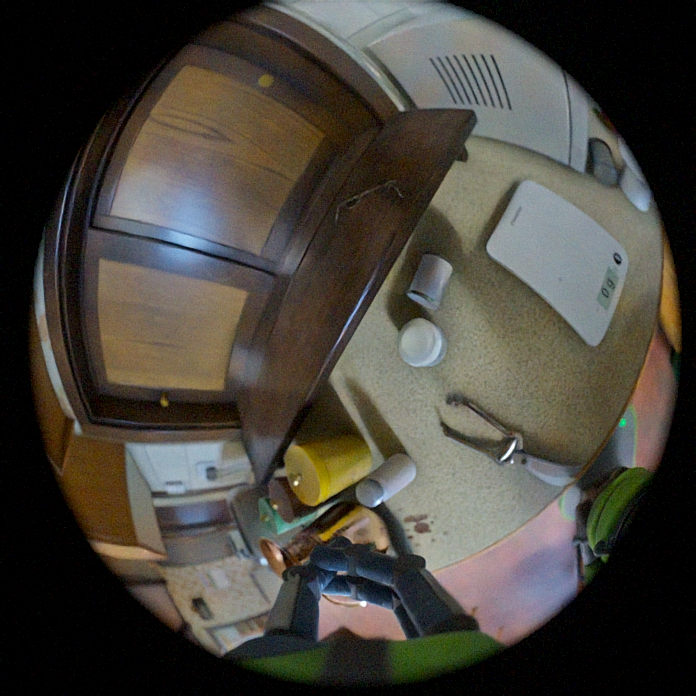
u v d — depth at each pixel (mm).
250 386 521
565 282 159
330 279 331
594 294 126
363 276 283
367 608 1045
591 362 136
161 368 374
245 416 542
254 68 131
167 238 264
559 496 126
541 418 181
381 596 53
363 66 170
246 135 244
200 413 485
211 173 254
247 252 412
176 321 357
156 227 234
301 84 203
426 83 168
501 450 211
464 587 629
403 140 255
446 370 287
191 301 363
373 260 274
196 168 226
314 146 340
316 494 255
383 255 265
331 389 444
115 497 135
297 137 306
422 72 144
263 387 460
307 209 423
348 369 417
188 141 176
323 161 374
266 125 251
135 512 176
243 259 412
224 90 140
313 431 472
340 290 312
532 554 439
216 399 550
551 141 110
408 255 350
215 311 418
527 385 203
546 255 178
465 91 142
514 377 217
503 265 224
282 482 330
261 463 457
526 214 193
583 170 95
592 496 69
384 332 369
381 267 272
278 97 213
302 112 265
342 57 135
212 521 984
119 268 197
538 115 87
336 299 315
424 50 90
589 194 109
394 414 337
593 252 121
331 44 105
